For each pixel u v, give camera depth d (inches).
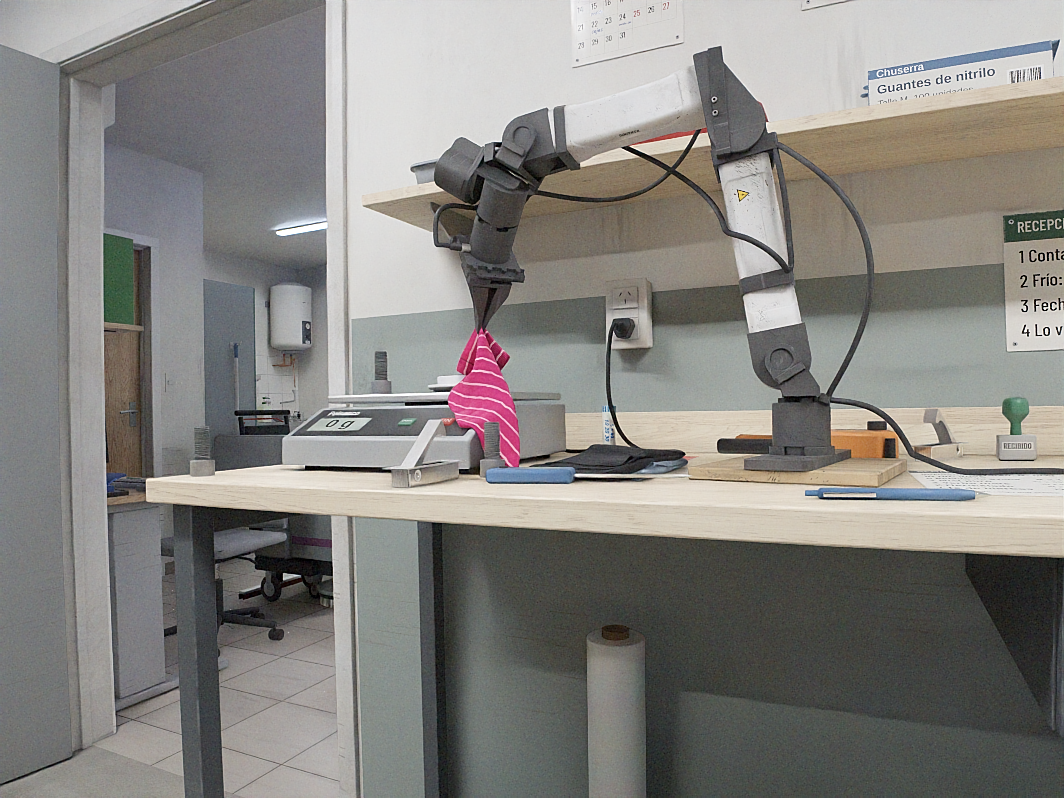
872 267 27.46
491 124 53.92
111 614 91.49
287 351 289.22
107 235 94.54
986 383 40.00
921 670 41.53
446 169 35.23
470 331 54.81
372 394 40.65
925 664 41.44
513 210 34.83
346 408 40.75
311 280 305.69
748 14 45.57
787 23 44.53
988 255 39.91
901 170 41.83
